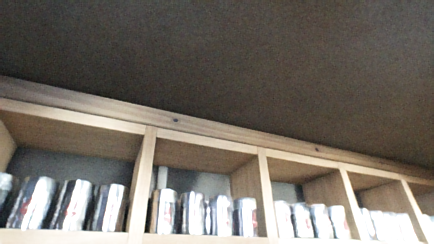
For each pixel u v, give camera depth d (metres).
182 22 0.441
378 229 0.823
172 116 0.680
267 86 0.599
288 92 0.621
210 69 0.545
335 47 0.498
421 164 1.077
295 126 0.769
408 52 0.513
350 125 0.771
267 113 0.702
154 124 0.645
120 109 0.625
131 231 0.500
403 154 0.978
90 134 0.619
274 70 0.551
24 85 0.556
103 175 0.723
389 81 0.592
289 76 0.570
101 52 0.497
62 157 0.702
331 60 0.528
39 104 0.556
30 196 0.468
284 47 0.495
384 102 0.667
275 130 0.789
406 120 0.751
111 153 0.719
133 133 0.618
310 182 0.986
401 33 0.471
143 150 0.600
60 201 0.491
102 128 0.594
